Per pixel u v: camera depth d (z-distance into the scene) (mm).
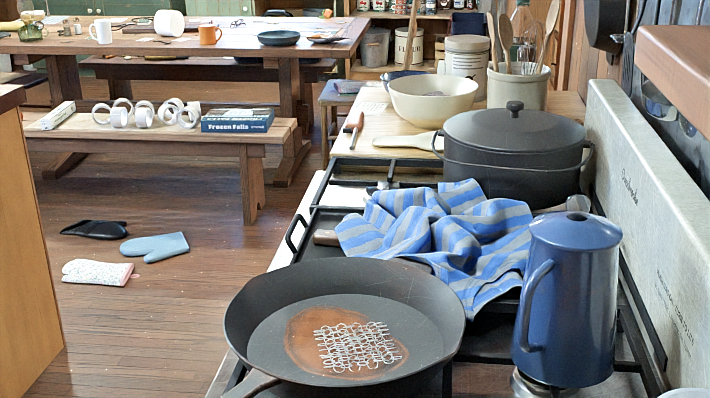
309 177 4101
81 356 2568
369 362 950
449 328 989
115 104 3551
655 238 1019
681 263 903
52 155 4496
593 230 861
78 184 4052
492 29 1608
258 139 3344
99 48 3668
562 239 855
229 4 5857
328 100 3844
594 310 871
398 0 5837
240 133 3373
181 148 3431
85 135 3441
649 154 1124
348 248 1244
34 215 2404
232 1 5845
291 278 1091
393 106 1878
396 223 1257
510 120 1440
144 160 4391
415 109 1798
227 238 3408
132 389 2395
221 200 3819
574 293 863
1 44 3753
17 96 2243
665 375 951
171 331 2704
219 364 2514
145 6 5995
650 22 1392
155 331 2705
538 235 872
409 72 2193
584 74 2104
